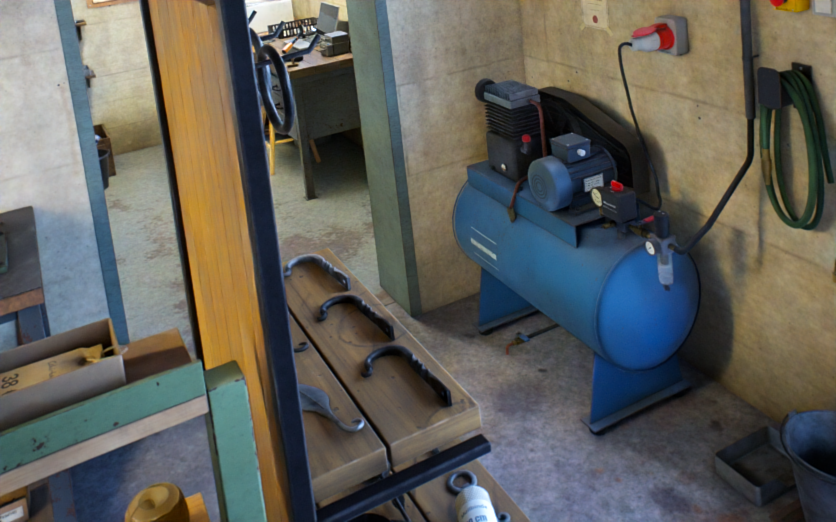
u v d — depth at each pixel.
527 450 2.526
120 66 5.806
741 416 2.575
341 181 4.850
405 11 3.177
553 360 2.949
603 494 2.328
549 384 2.821
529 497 2.345
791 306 2.406
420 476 0.825
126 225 4.585
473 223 3.033
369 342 1.011
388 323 1.012
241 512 0.743
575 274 2.519
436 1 3.234
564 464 2.454
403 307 3.380
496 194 2.969
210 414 0.722
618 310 2.405
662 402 2.674
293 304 1.121
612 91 2.961
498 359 2.988
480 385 2.855
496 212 2.943
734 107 2.465
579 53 3.096
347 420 0.875
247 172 0.713
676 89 2.669
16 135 2.609
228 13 0.692
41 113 2.634
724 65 2.470
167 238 4.349
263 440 0.887
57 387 0.687
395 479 0.823
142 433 0.693
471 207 3.069
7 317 2.056
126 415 0.686
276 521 0.895
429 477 0.829
